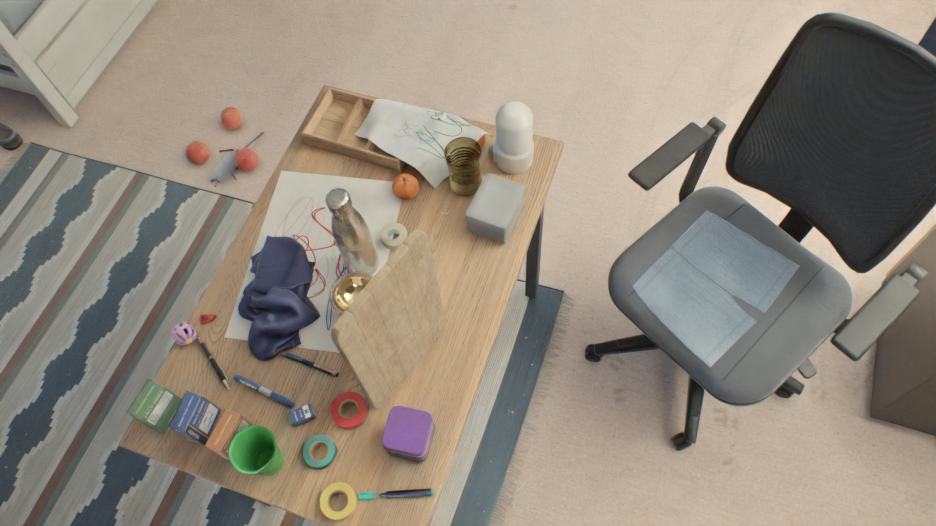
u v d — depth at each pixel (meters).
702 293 1.726
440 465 1.288
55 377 2.219
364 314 1.054
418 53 2.807
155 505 2.011
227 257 1.525
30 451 2.107
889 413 1.906
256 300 1.418
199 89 2.781
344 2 2.973
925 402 1.785
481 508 1.960
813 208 1.685
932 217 2.327
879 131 1.448
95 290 2.363
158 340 2.262
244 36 2.909
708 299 1.718
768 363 1.623
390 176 1.604
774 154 1.647
